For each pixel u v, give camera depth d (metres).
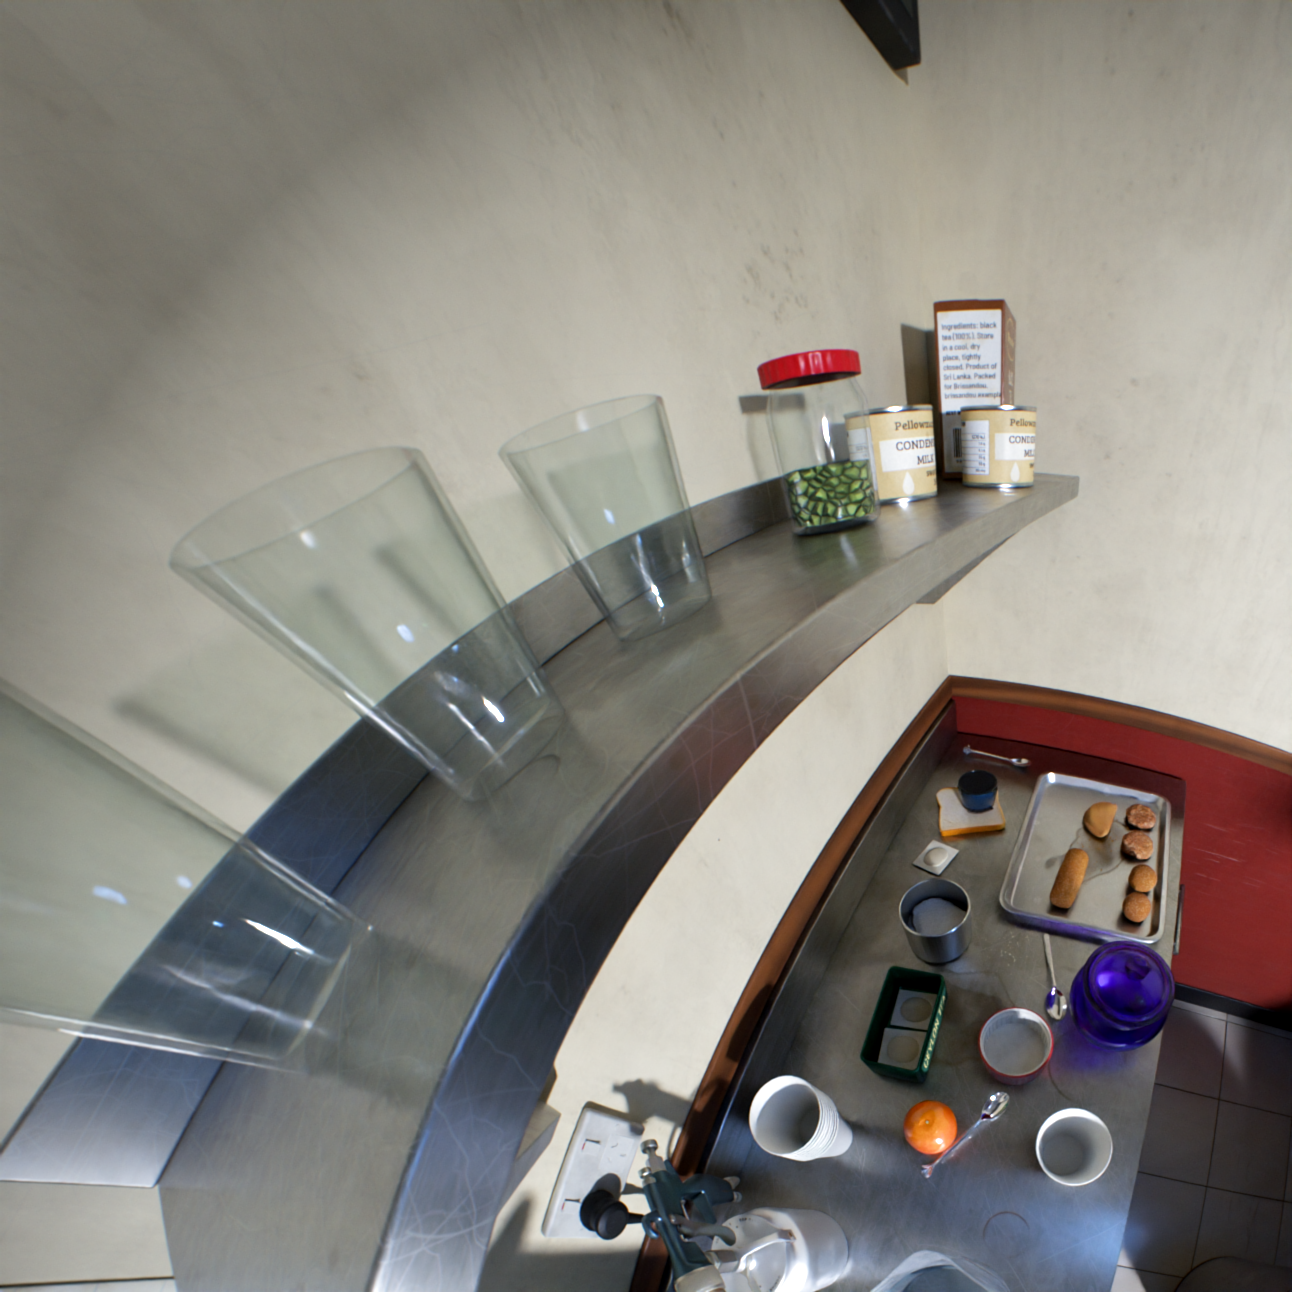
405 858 0.086
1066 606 0.580
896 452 0.212
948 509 0.228
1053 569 0.527
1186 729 0.720
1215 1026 1.585
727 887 0.404
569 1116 0.264
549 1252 0.242
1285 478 0.313
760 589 0.152
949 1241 0.493
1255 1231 1.296
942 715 0.761
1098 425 0.319
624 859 0.099
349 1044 0.057
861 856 0.638
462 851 0.084
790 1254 0.358
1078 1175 0.489
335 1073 0.053
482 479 0.071
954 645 0.686
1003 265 0.164
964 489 0.286
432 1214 0.053
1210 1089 1.490
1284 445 0.277
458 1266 0.058
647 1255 0.356
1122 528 0.445
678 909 0.346
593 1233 0.282
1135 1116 0.557
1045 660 0.680
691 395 0.125
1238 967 1.344
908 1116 0.507
